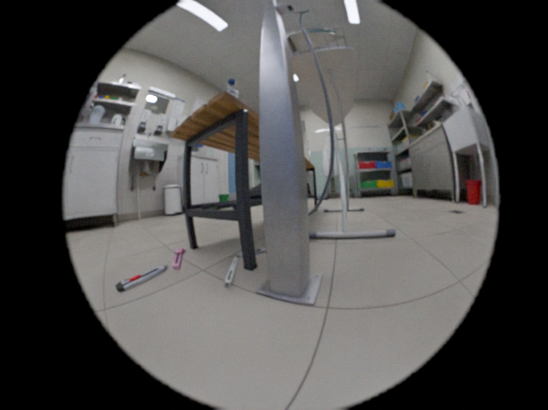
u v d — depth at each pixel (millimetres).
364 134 2660
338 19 519
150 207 1189
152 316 85
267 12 176
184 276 237
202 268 291
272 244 205
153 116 1065
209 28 586
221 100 239
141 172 1056
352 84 590
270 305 181
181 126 305
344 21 524
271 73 190
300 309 167
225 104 257
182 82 1321
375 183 2392
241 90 2385
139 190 1039
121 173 774
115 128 402
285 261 198
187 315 124
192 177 1526
